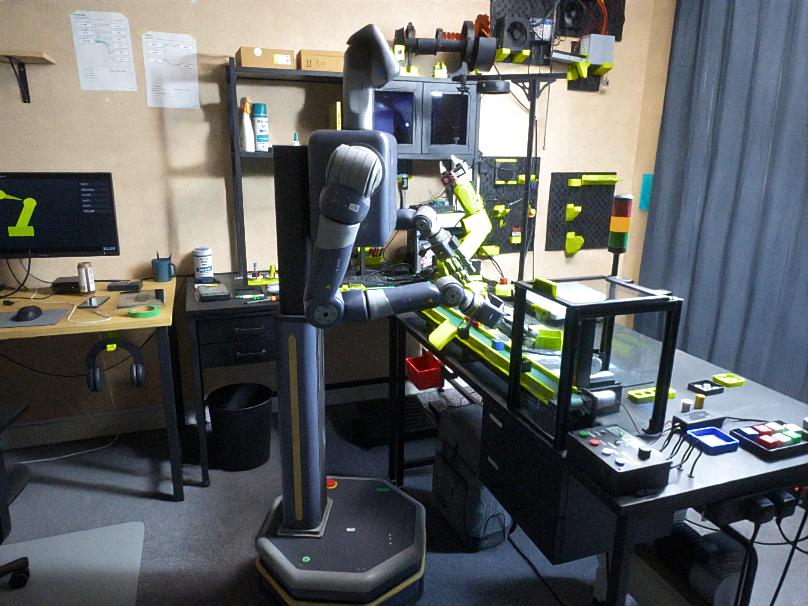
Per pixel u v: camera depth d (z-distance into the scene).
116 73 2.358
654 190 3.044
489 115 2.957
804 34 2.217
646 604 1.550
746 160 2.506
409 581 1.593
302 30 2.554
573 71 3.008
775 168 2.372
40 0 2.213
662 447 1.147
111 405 2.691
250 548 1.967
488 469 1.515
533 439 1.243
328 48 2.610
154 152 2.480
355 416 2.934
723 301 2.685
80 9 2.263
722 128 2.600
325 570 1.511
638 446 1.083
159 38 2.377
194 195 2.578
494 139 3.000
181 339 2.722
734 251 2.606
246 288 2.398
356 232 1.269
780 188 2.364
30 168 2.342
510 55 2.898
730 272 2.637
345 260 1.285
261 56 2.282
